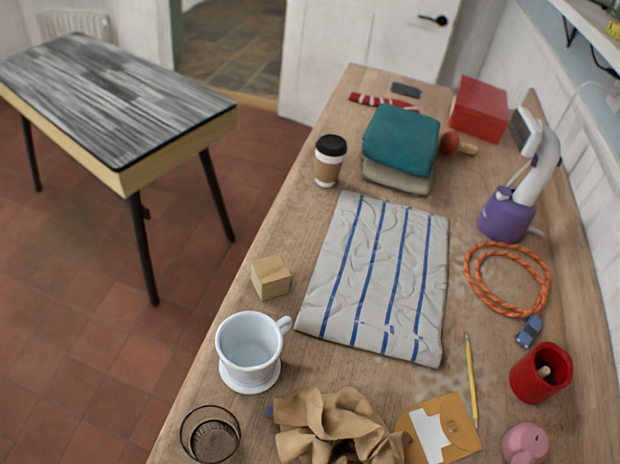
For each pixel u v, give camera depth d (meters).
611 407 0.470
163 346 1.503
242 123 2.589
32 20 2.590
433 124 0.905
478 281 0.721
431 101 1.201
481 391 0.579
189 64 3.131
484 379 0.594
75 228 1.836
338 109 1.086
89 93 1.293
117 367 1.411
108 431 1.243
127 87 1.337
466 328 0.657
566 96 0.914
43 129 1.292
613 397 0.477
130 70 1.431
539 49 1.172
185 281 1.722
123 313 1.572
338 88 1.174
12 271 1.612
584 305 0.632
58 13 2.340
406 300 0.677
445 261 0.744
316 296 0.660
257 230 1.972
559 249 0.784
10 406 1.218
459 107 1.043
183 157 1.250
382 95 1.180
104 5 2.392
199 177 2.185
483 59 2.067
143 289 1.664
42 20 2.358
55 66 1.431
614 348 0.536
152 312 1.596
